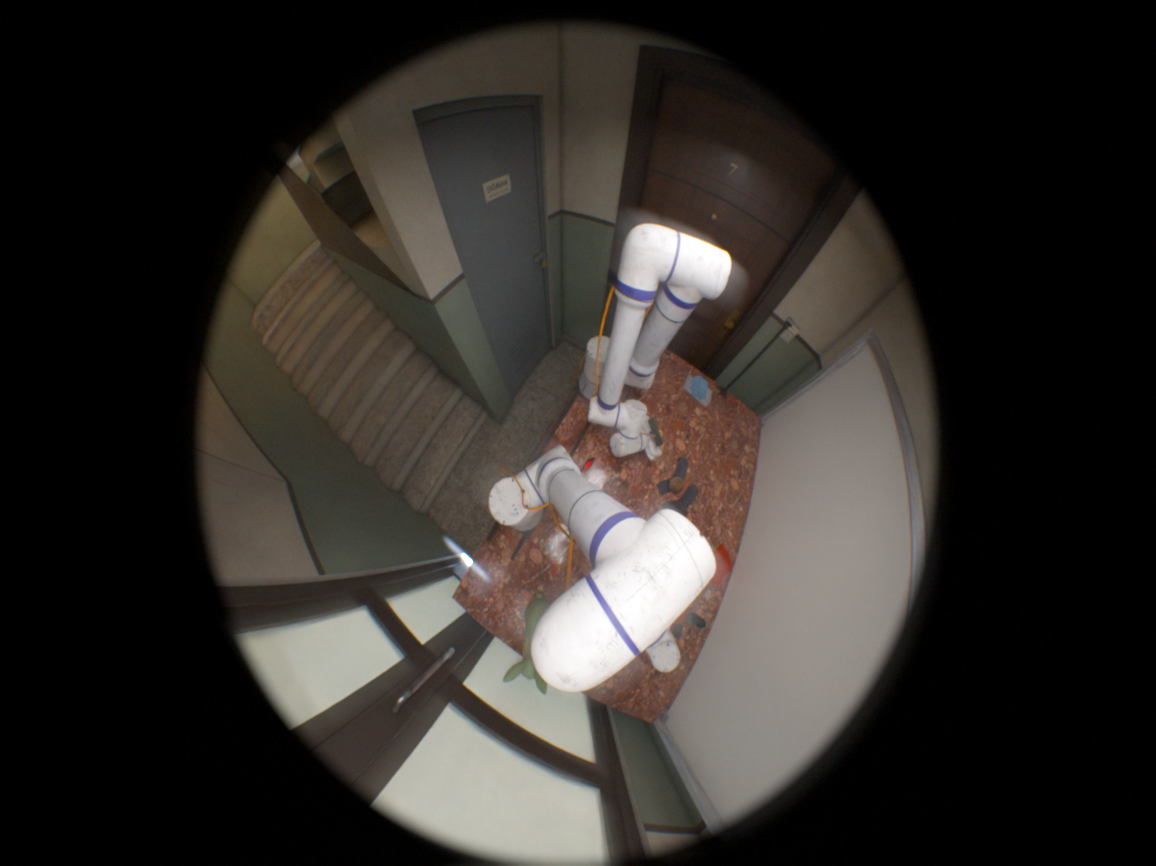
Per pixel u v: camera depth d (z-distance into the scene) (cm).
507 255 107.0
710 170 57.0
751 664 47.8
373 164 26.6
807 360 85.3
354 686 26.5
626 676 74.5
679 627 65.9
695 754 38.0
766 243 66.3
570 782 33.9
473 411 183.7
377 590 63.1
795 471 74.0
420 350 166.1
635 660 77.2
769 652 44.2
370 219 89.8
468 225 74.6
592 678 17.2
